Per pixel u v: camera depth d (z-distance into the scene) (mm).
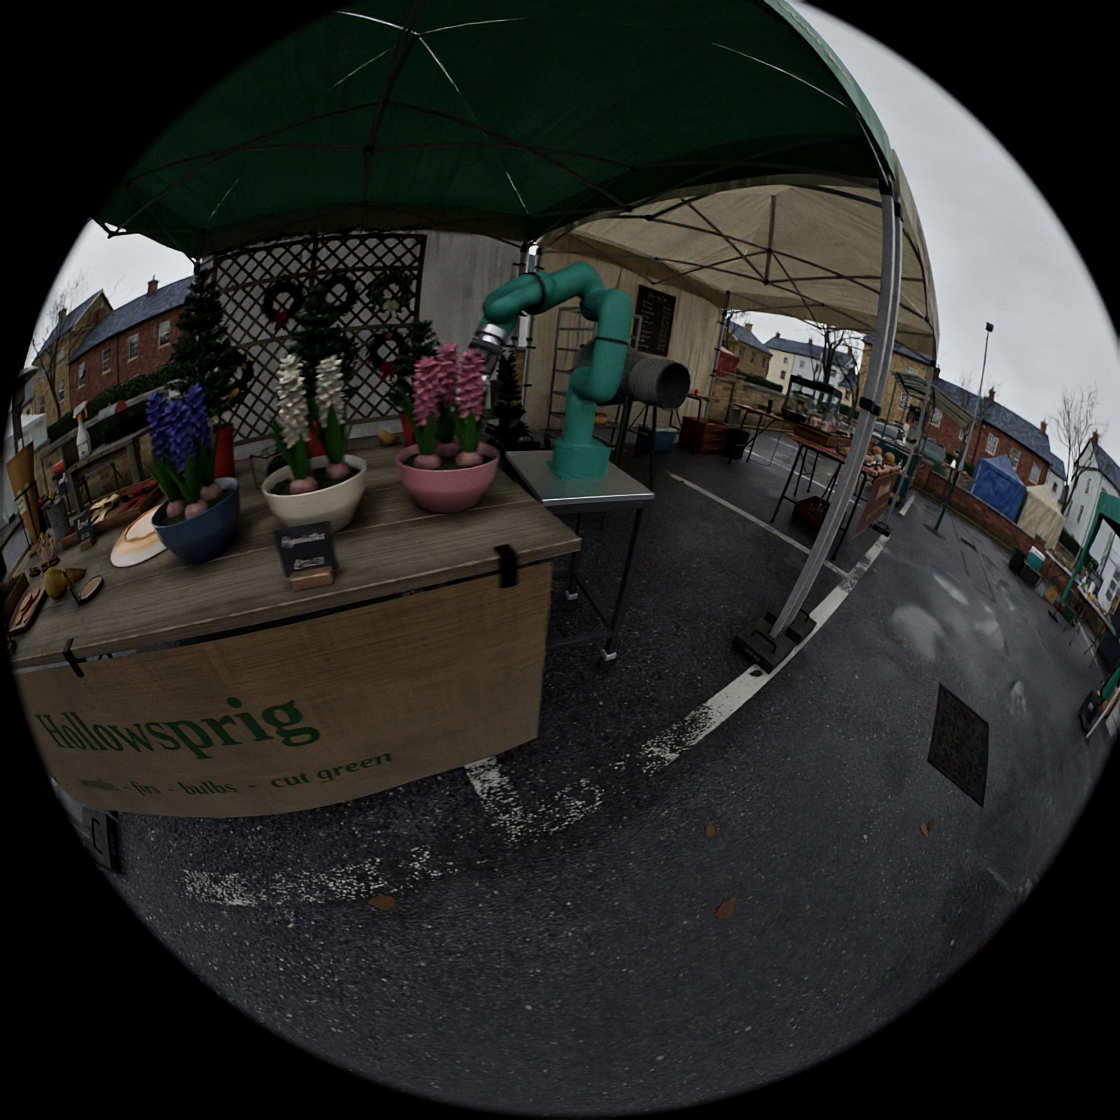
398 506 558
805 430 2197
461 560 450
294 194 1143
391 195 1639
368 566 409
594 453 912
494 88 775
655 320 3598
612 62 513
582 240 2704
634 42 359
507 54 496
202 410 304
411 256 2098
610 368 731
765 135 692
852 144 430
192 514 299
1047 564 2919
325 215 1493
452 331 2639
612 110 860
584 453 901
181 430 253
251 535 418
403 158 1265
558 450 915
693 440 4331
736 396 6920
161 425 243
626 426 2326
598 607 1225
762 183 915
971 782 557
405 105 604
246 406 1838
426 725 543
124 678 169
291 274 1555
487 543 493
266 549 397
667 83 579
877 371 800
